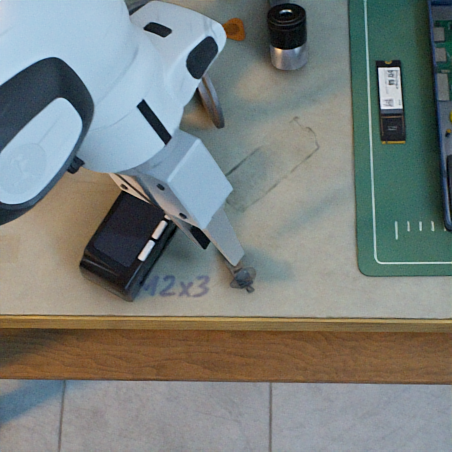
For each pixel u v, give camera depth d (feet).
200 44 2.615
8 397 5.725
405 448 5.559
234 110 3.441
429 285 3.235
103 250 3.178
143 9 2.728
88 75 2.350
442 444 5.558
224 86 3.469
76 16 2.261
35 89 2.225
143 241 3.202
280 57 3.402
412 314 3.210
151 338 4.981
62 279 3.287
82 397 5.709
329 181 3.352
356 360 4.911
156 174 2.677
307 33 3.516
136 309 3.248
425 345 4.919
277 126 3.417
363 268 3.252
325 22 3.526
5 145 2.194
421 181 3.332
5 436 5.661
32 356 4.977
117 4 2.366
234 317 3.232
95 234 3.181
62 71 2.264
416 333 4.939
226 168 3.380
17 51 2.218
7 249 3.325
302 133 3.406
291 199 3.339
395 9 3.522
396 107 3.405
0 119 2.195
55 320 3.260
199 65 2.642
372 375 4.886
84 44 2.303
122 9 2.387
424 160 3.353
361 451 5.563
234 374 4.913
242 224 3.320
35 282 3.288
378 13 3.520
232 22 3.534
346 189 3.342
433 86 3.410
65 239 3.327
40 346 4.990
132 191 2.925
